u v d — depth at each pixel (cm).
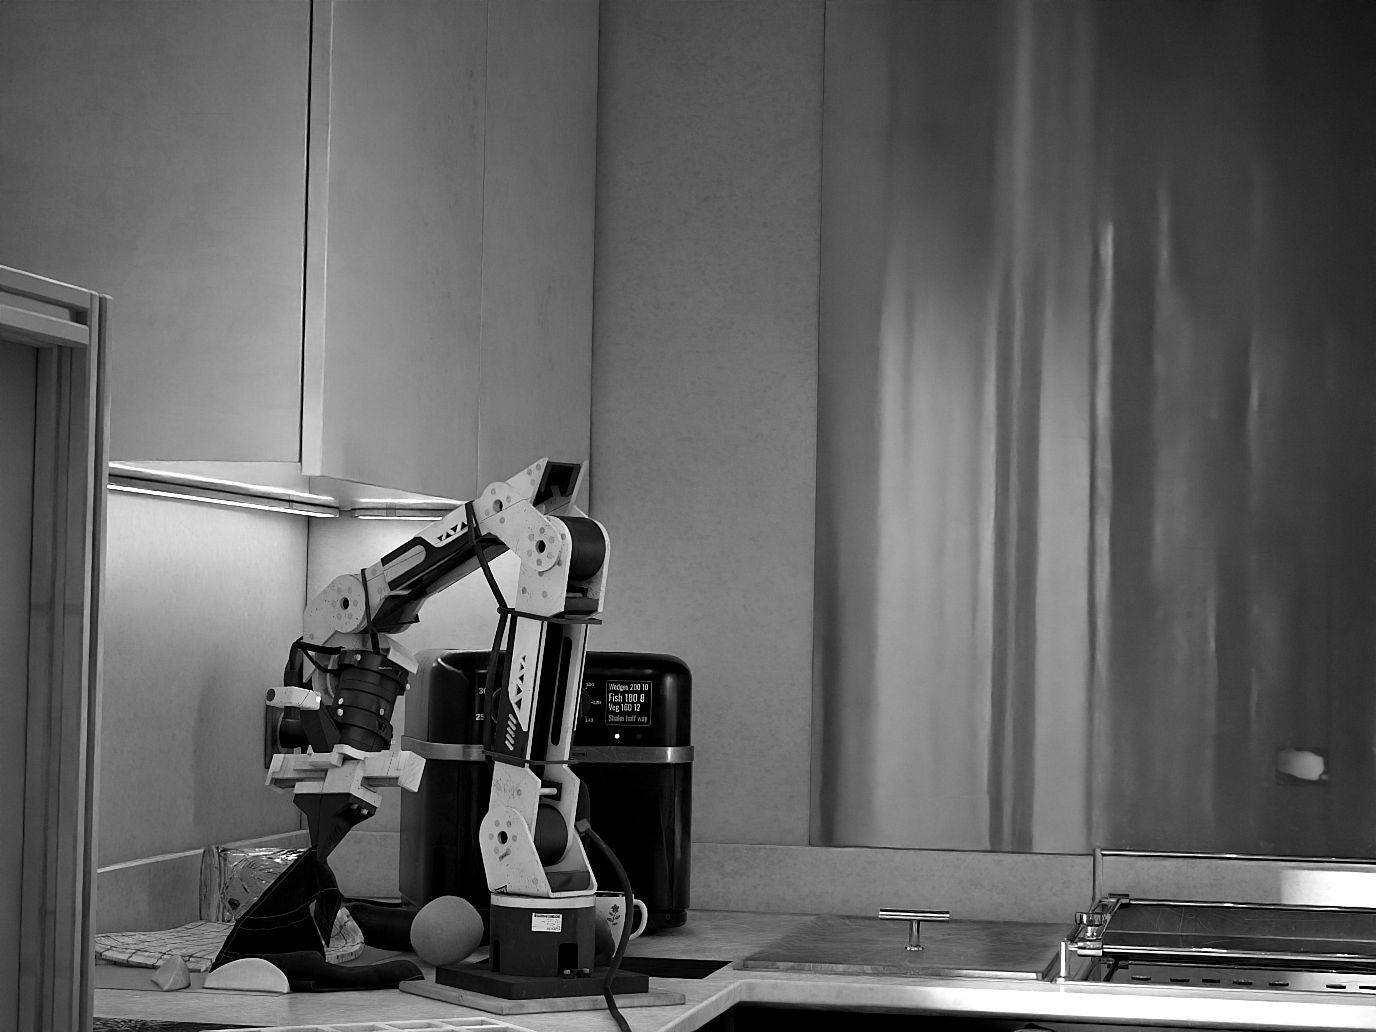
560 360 348.7
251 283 264.6
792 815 358.2
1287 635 347.5
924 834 354.7
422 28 291.6
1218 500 349.7
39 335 100.0
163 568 323.6
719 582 361.1
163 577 323.6
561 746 272.9
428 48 293.7
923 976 291.9
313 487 310.7
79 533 103.6
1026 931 333.0
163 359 265.9
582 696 323.2
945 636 355.2
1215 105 351.7
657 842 326.4
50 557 103.9
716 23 364.1
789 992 287.4
